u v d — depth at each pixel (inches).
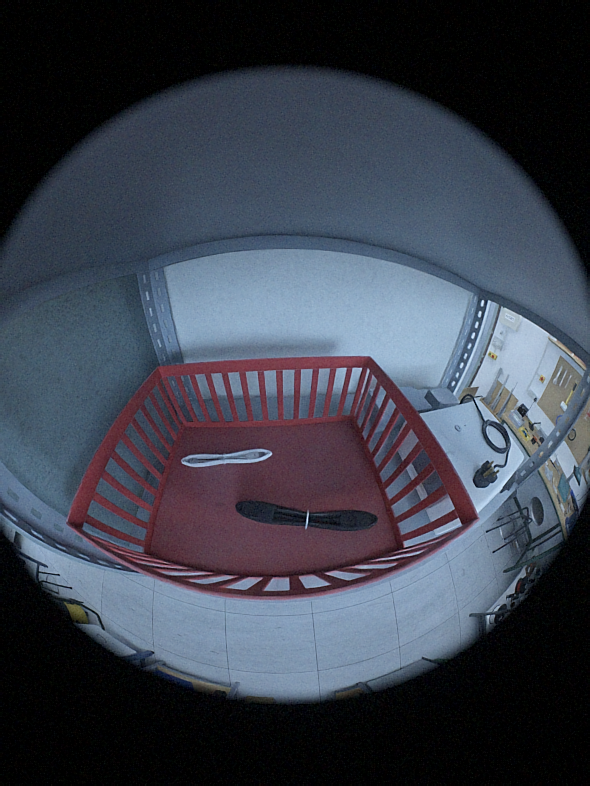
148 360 13.75
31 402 2.43
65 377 4.96
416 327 15.42
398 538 6.84
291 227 8.03
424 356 17.54
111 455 5.87
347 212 4.83
